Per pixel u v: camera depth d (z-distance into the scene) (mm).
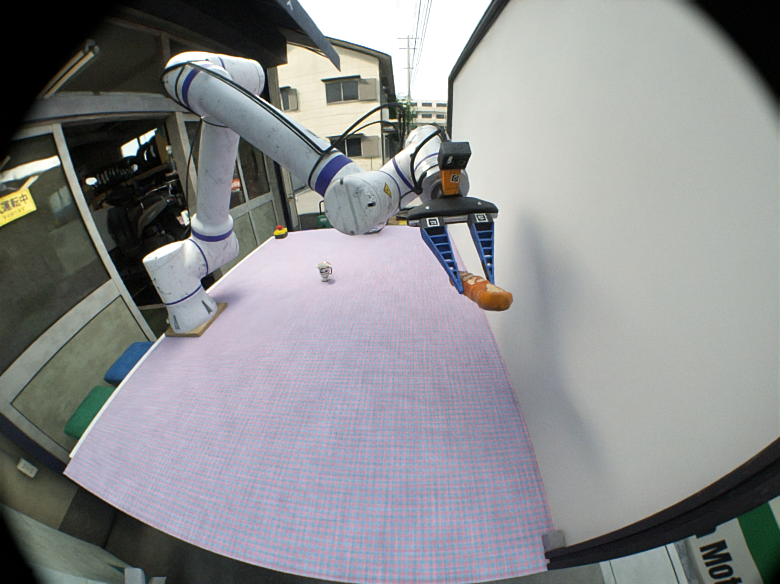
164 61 782
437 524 356
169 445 429
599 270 274
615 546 176
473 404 543
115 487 322
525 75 354
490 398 553
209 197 608
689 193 129
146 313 2339
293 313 827
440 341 707
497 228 657
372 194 353
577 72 218
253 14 1073
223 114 322
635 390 214
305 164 362
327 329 755
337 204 371
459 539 335
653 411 186
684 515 113
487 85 568
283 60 1775
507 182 551
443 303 858
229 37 1052
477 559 308
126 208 2019
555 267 383
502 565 296
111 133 1881
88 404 665
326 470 428
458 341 706
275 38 1500
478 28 460
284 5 819
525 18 278
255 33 1208
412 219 383
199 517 327
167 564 657
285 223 3146
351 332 742
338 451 460
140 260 2698
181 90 281
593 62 183
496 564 299
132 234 2203
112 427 433
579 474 296
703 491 100
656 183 162
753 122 54
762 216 71
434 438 482
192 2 548
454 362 644
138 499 320
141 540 697
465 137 917
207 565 709
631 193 199
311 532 340
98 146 2039
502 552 312
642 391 204
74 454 346
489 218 373
